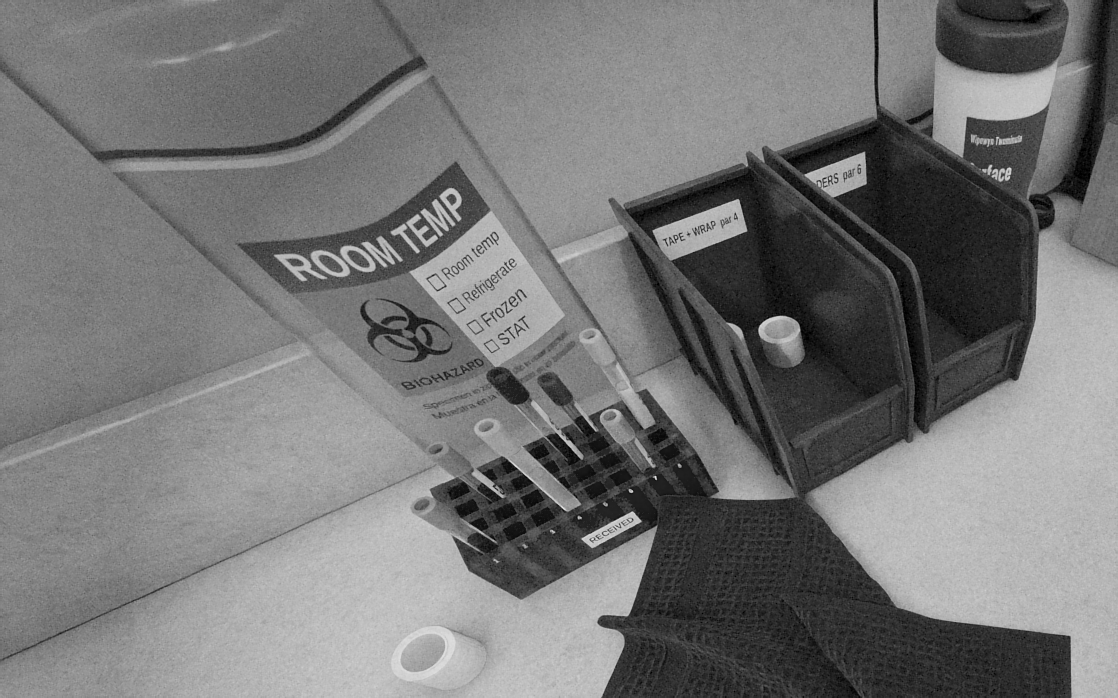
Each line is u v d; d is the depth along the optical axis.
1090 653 0.333
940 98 0.372
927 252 0.431
